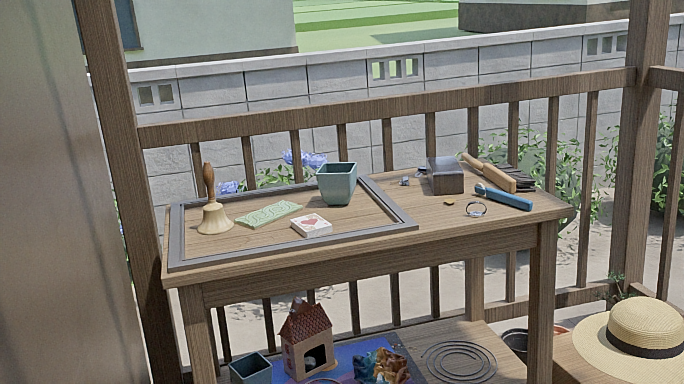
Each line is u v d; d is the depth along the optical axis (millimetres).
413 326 1835
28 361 597
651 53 1824
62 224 805
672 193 1827
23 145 687
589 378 1491
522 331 1930
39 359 631
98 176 1121
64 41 1008
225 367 1705
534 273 1421
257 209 1469
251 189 1657
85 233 937
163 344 1696
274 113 1605
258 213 1412
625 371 1497
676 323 1518
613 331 1573
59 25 989
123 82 1465
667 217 1861
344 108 1651
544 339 1461
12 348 560
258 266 1191
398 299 1887
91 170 1062
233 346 2963
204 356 1240
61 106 908
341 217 1379
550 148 1867
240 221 1374
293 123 1626
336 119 1654
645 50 1815
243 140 1611
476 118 1770
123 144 1508
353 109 1658
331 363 1666
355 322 1871
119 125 1492
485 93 1747
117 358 1043
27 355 597
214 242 1293
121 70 1456
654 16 1789
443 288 3360
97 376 877
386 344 1745
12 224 609
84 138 1045
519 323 2977
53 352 682
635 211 1987
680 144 1778
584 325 1700
